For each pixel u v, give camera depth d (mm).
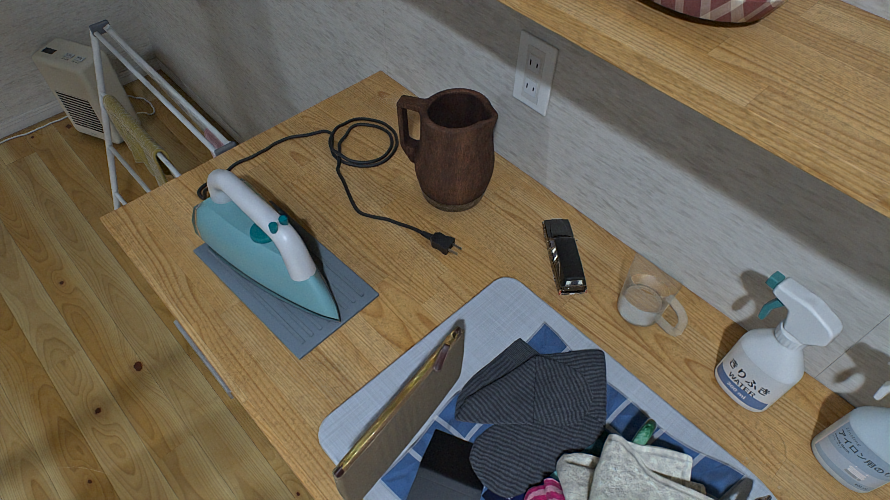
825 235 690
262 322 854
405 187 1022
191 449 1584
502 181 1035
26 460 1559
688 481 661
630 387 767
